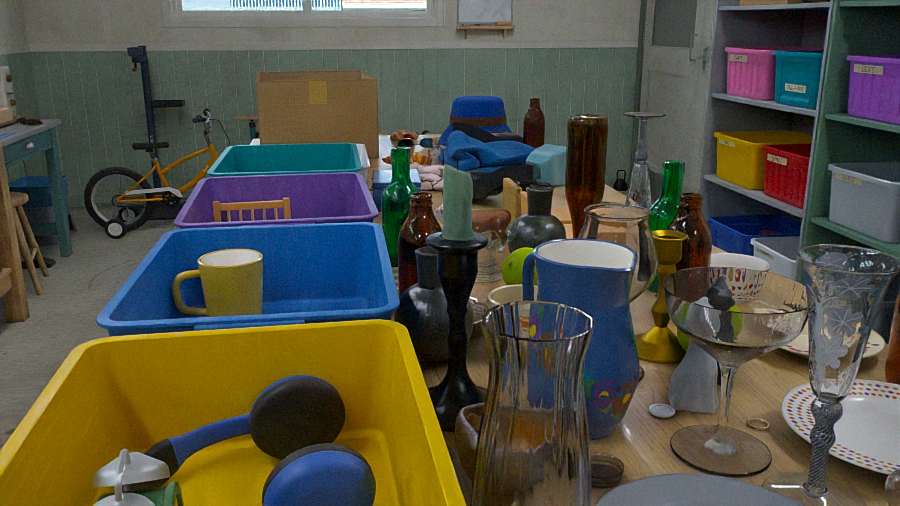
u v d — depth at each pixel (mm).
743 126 3875
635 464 690
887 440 719
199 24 5263
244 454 698
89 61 5225
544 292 712
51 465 555
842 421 753
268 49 5376
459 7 5493
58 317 3427
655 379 854
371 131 2217
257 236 1053
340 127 2195
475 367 885
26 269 4095
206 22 5267
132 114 5364
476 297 1109
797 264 3149
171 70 5320
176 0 5258
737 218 3958
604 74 5791
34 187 4453
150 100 5210
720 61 3763
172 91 5358
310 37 5403
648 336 922
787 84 3238
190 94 5382
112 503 422
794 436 736
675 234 904
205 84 5380
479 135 2278
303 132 2179
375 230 1035
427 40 5530
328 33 5414
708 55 4737
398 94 5600
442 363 895
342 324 713
